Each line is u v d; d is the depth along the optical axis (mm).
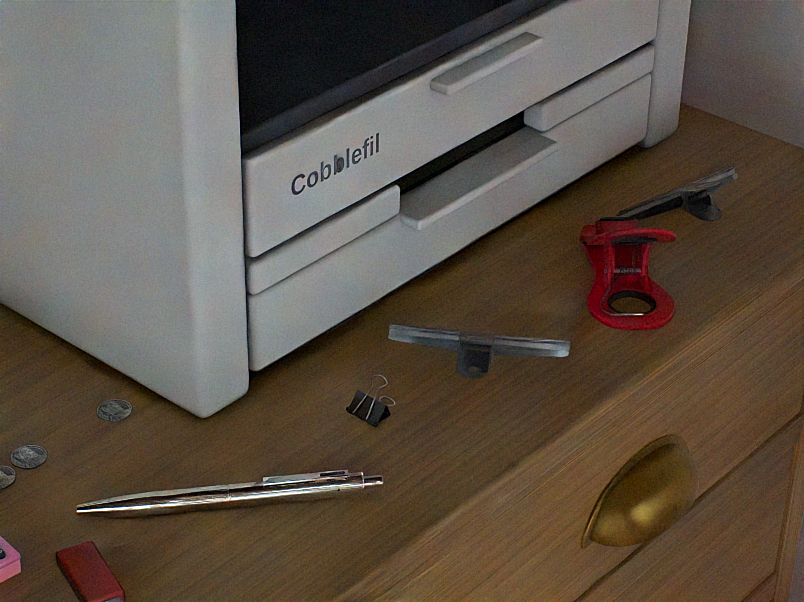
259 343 928
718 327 1014
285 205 902
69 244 932
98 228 909
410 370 970
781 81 1423
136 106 848
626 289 1030
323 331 965
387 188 966
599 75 1080
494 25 986
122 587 828
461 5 987
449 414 938
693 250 1072
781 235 1088
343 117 912
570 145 1082
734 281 1045
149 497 864
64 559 831
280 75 915
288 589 829
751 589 1262
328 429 927
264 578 834
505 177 1019
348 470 900
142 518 868
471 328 1003
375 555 848
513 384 960
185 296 883
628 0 1071
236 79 843
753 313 1042
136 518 868
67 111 886
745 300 1032
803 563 1610
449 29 962
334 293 960
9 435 919
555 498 991
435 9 982
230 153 857
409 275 1006
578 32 1044
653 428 1051
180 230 864
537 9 1018
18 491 883
